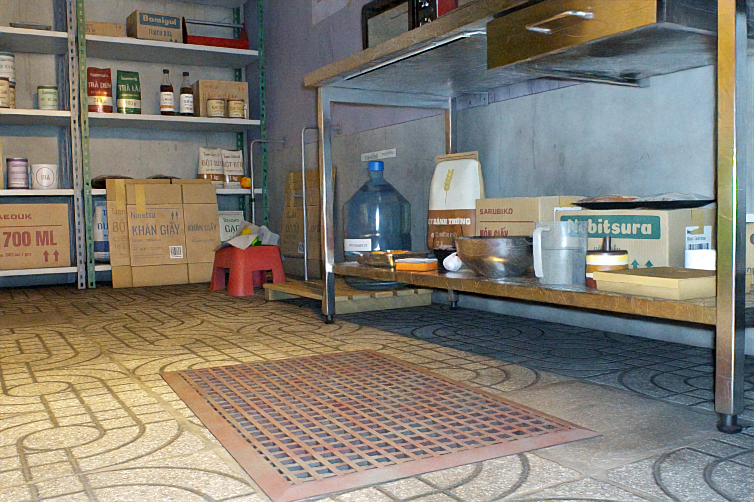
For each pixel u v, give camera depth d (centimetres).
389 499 89.8
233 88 417.8
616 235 166.7
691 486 91.3
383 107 309.7
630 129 197.2
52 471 101.7
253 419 123.7
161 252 380.2
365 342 199.7
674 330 188.0
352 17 329.4
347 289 280.8
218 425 121.1
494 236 192.3
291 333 217.4
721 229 111.4
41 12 390.8
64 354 190.4
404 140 296.6
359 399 135.9
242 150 450.2
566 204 194.3
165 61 419.7
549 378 152.3
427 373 156.2
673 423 118.3
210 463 104.2
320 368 164.3
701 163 178.7
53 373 167.0
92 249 368.4
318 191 359.6
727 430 112.0
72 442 114.9
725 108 109.7
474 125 256.4
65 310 282.8
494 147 247.5
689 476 94.7
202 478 98.2
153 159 425.8
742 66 108.8
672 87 184.8
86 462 105.3
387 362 169.0
